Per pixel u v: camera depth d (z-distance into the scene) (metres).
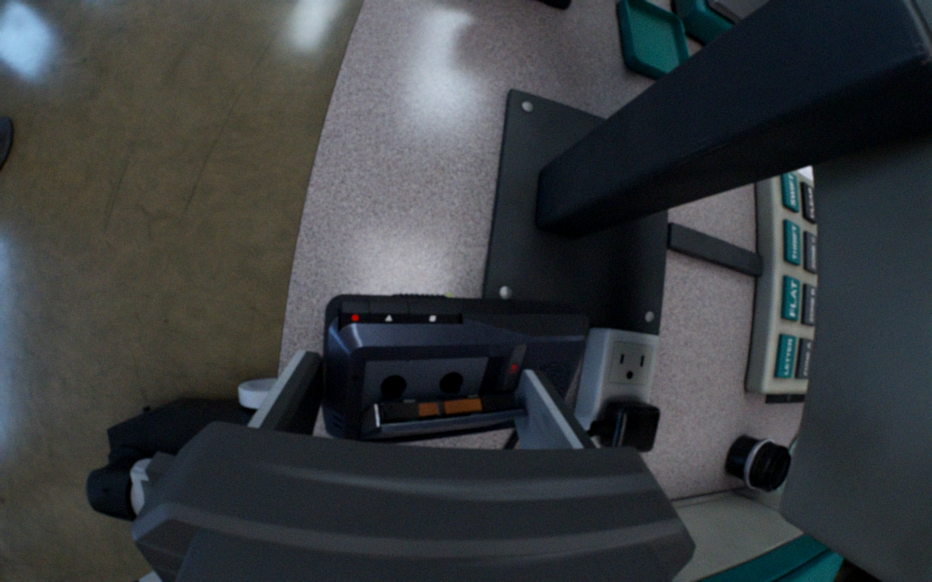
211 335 1.035
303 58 1.091
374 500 0.057
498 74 0.279
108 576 0.887
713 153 0.114
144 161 0.979
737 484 0.335
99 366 0.940
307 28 1.091
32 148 0.849
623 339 0.264
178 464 0.057
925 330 0.063
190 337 1.019
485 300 0.155
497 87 0.279
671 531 0.056
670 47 0.318
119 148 0.953
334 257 0.254
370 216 0.259
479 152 0.275
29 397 0.852
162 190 0.997
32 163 0.853
